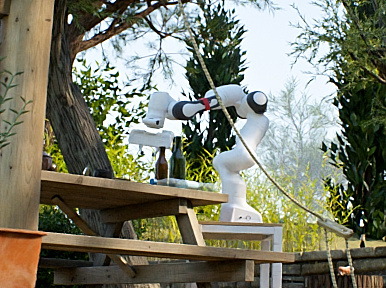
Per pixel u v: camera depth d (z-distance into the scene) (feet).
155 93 13.276
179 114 13.119
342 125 95.091
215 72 99.648
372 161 94.704
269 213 65.489
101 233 19.883
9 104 5.888
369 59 32.499
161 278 12.473
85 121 20.425
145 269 12.836
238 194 13.322
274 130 162.013
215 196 12.671
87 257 31.709
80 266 14.529
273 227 12.794
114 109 78.018
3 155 5.816
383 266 20.502
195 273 11.850
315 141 159.111
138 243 10.162
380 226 92.890
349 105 95.254
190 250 10.566
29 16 6.027
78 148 20.168
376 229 93.192
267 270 13.791
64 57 20.606
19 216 5.741
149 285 20.633
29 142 5.873
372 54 32.535
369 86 95.606
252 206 60.368
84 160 20.120
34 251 4.658
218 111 100.094
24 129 5.867
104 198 12.739
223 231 12.728
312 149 160.449
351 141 93.249
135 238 20.594
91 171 20.085
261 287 13.726
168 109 13.337
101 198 12.749
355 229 93.472
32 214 5.819
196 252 10.612
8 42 5.996
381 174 95.708
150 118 13.145
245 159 13.226
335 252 21.722
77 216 12.599
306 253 22.549
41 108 5.997
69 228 31.333
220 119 100.153
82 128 20.288
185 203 12.470
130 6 77.243
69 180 11.351
